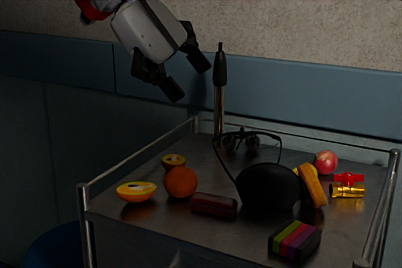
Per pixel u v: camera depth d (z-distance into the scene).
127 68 1.307
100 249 0.853
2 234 1.887
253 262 0.691
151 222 0.792
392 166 0.906
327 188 0.907
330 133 1.116
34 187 1.698
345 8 1.012
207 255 0.727
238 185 0.823
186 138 1.148
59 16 1.391
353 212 0.823
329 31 1.042
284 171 0.806
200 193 0.836
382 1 0.974
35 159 1.647
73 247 1.260
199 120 1.277
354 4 1.001
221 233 0.761
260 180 0.808
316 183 0.788
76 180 1.582
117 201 0.858
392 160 0.931
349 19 1.015
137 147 1.410
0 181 1.782
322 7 1.033
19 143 1.660
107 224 0.811
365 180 0.939
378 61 1.014
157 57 0.722
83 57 1.369
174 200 0.862
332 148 1.125
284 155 1.053
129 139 1.415
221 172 0.971
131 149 1.424
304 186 0.855
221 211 0.804
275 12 1.085
